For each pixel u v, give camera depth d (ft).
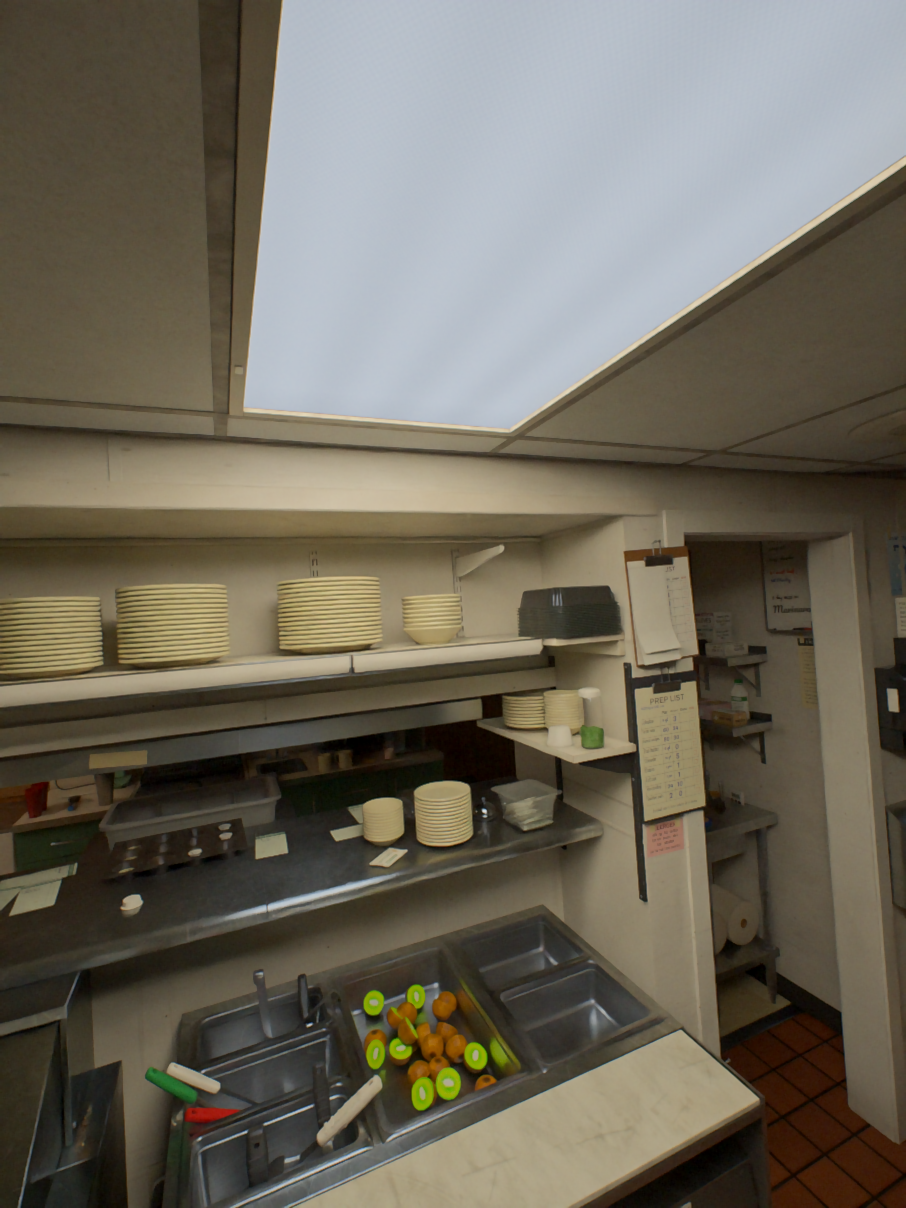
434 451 4.326
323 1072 3.823
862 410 3.978
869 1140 6.159
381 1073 4.343
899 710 6.080
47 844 9.591
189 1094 3.760
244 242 1.825
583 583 5.635
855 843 6.341
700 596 9.507
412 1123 3.533
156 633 3.798
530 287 2.231
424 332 2.535
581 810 5.842
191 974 4.814
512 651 4.827
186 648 3.866
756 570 8.492
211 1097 4.049
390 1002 5.129
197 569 4.973
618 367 2.976
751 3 1.210
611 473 5.015
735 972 7.929
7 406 3.019
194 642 3.900
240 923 4.175
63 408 3.092
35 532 4.222
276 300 2.212
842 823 6.465
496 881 5.973
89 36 1.169
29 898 4.599
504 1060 4.142
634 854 5.117
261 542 5.139
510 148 1.552
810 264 2.158
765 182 1.740
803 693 7.890
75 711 4.535
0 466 3.276
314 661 4.172
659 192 1.755
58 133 1.384
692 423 4.016
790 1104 6.650
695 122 1.504
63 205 1.616
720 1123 3.456
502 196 1.730
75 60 1.215
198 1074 3.960
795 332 2.687
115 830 5.485
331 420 3.501
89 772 4.674
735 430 4.272
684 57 1.322
